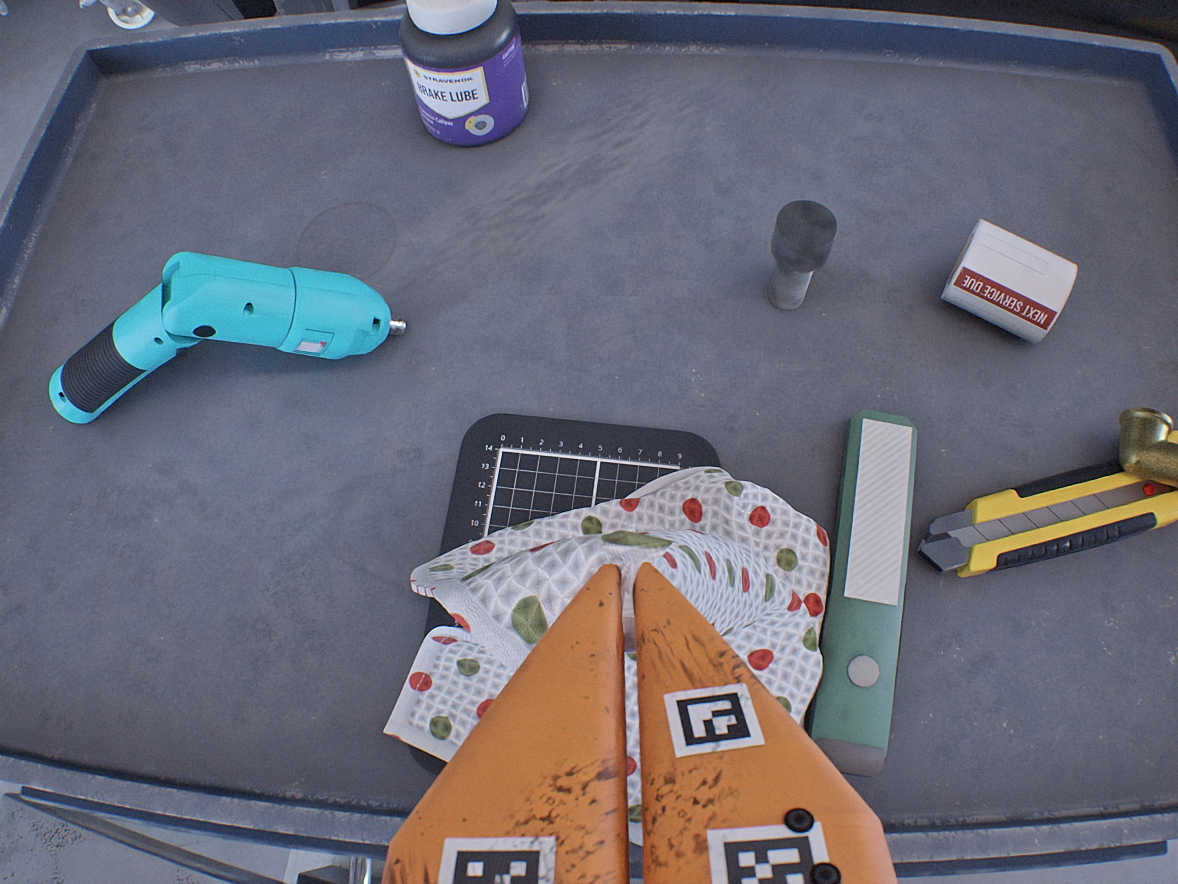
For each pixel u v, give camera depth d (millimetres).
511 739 143
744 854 118
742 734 140
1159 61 491
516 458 411
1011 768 344
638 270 458
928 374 427
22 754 353
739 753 136
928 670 365
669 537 250
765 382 428
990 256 401
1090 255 456
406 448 419
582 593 181
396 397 431
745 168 486
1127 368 425
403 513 404
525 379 433
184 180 501
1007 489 399
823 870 113
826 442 413
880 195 476
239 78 539
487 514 399
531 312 449
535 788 133
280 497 410
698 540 269
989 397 420
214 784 351
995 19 1037
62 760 354
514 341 442
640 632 170
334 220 481
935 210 471
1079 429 411
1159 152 490
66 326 459
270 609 386
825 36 514
